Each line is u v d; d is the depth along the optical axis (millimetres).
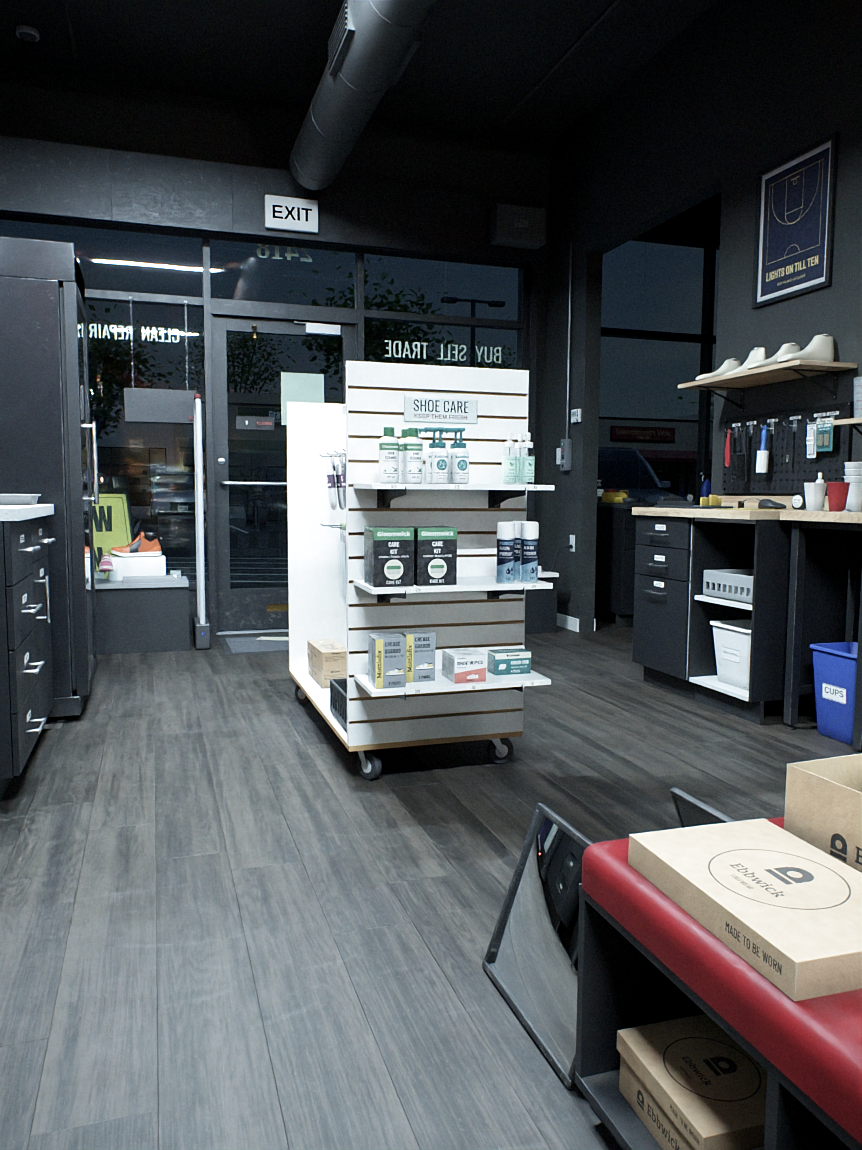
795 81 3908
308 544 3906
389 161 5927
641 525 4291
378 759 2841
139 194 5255
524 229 5870
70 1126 1289
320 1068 1423
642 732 3463
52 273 3390
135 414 5547
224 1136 1271
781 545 3538
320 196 5591
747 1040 925
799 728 3536
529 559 2659
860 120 3559
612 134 5445
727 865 1098
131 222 5256
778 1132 887
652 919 1092
